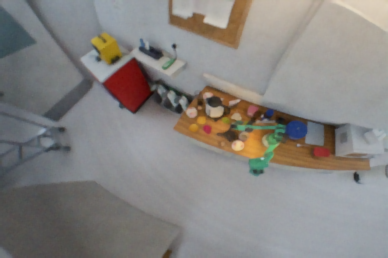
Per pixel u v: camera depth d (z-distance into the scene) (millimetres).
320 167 988
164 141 1140
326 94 590
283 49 808
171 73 850
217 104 904
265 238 563
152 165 811
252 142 977
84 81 629
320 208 1128
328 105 649
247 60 906
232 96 1241
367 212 1098
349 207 1185
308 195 1287
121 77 791
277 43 783
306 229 783
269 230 690
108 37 596
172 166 956
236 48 817
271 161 904
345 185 1541
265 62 898
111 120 810
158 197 526
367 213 1079
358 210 1137
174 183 795
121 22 735
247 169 1368
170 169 911
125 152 687
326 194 1351
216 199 874
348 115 701
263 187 1231
